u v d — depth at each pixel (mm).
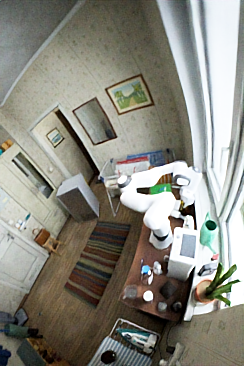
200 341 180
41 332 1824
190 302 393
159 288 649
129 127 1244
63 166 2677
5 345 1408
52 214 2784
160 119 917
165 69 359
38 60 743
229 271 178
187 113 396
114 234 2102
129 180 762
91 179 3504
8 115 1721
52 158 2455
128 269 1637
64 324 1708
